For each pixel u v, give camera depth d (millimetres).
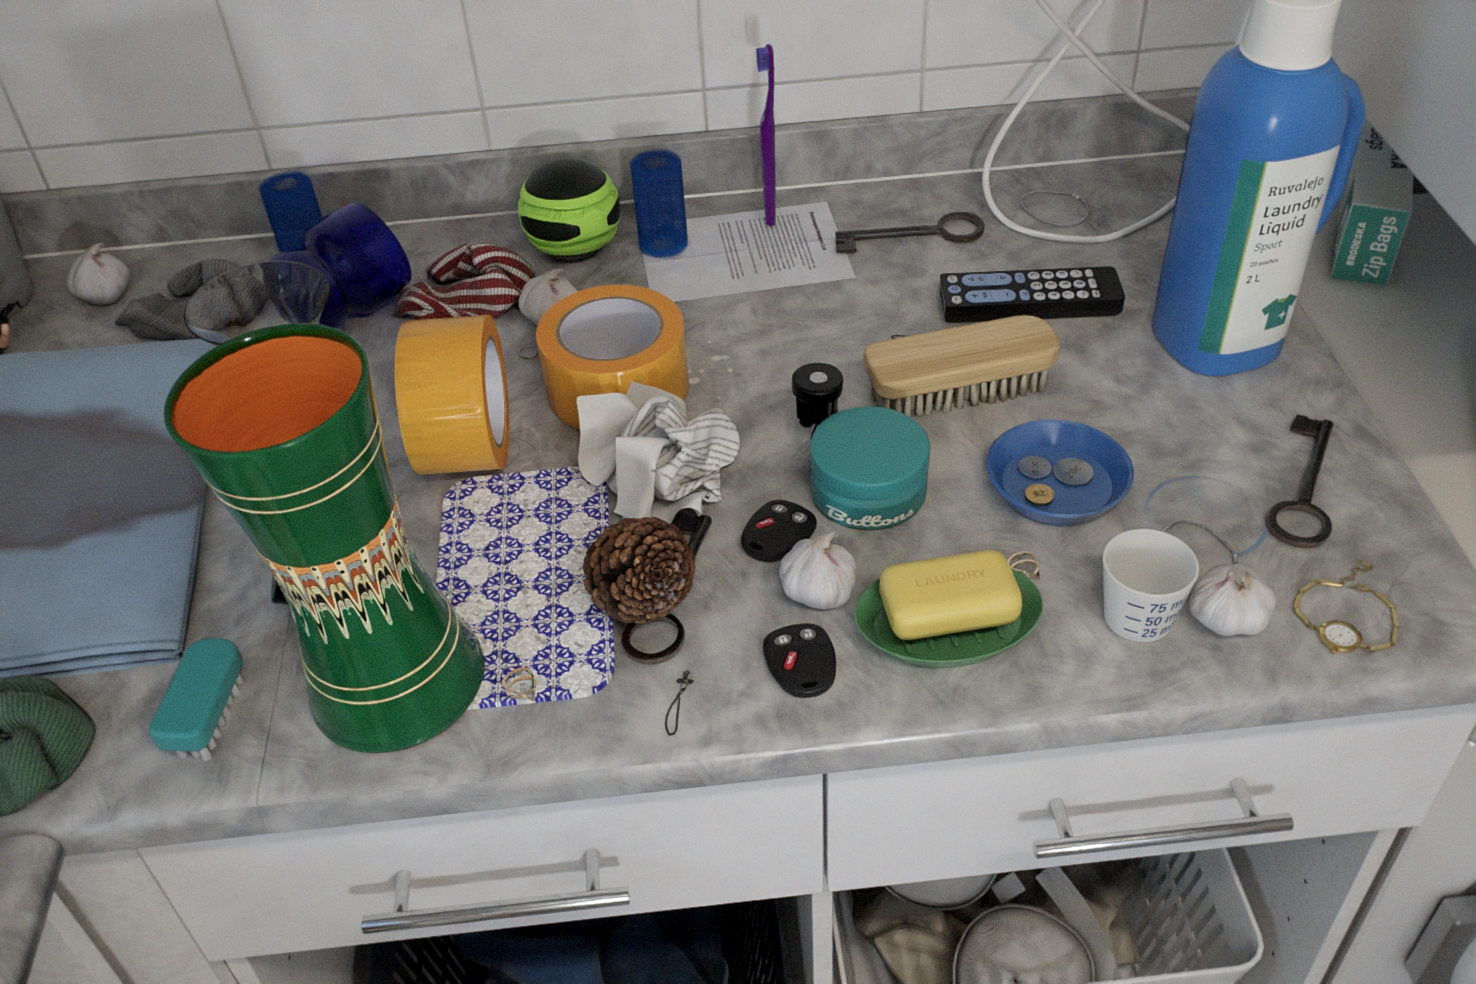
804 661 884
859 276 1204
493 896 971
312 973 1192
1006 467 1014
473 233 1280
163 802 839
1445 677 869
